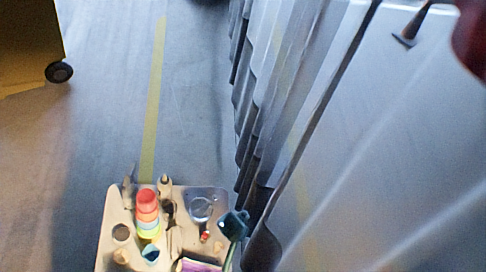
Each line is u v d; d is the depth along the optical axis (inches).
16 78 111.44
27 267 88.23
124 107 118.41
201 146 114.76
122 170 106.09
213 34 144.23
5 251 89.42
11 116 110.21
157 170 107.82
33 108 112.93
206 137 116.92
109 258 63.93
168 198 69.21
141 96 121.92
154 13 145.66
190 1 153.28
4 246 90.01
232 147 116.35
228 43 142.70
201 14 149.77
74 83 120.60
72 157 105.91
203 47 139.32
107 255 64.15
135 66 128.78
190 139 115.56
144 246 65.98
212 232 69.35
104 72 125.12
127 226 67.49
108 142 110.44
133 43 134.79
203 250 67.22
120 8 144.19
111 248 64.90
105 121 114.37
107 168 105.70
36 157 104.19
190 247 67.15
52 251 91.08
